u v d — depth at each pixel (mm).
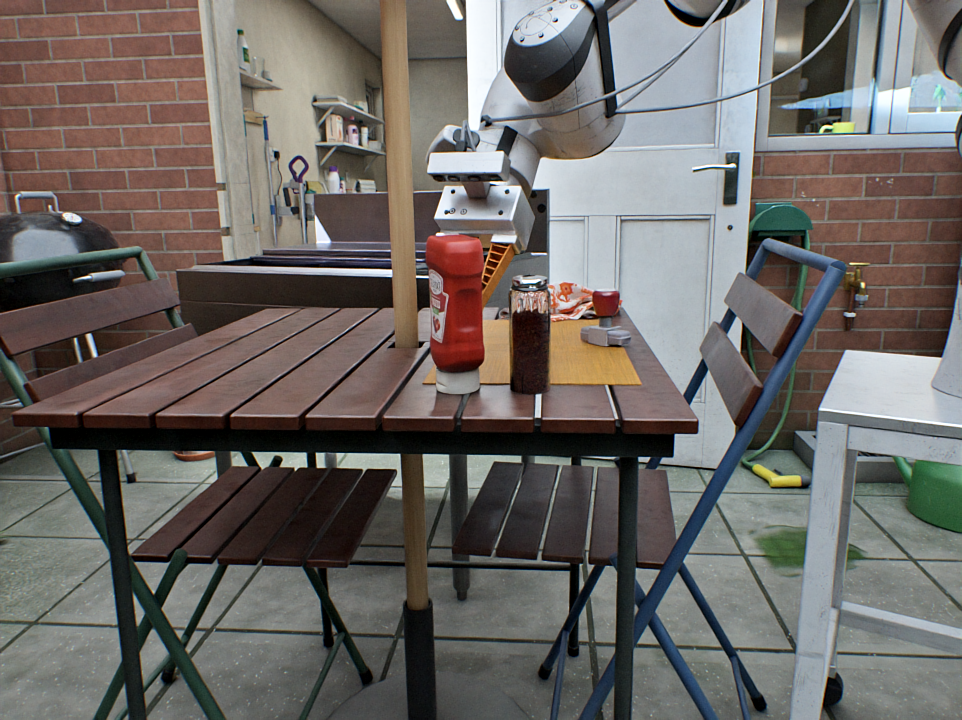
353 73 6803
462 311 743
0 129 2634
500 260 821
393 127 966
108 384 850
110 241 2399
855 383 1002
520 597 1708
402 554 1925
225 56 2632
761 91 2406
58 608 1700
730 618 1608
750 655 1479
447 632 1577
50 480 2490
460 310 742
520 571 1826
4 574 1860
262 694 1391
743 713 1165
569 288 1274
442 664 1469
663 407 718
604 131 830
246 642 1555
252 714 1337
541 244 1993
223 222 2640
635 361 915
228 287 1711
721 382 971
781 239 2474
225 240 2655
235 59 2717
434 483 2396
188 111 2559
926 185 2399
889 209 2427
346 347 1035
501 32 2363
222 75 2581
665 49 2375
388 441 742
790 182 2435
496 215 805
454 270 725
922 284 2472
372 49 7343
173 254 2685
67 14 2519
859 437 876
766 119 2424
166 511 2224
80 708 1362
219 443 759
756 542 1954
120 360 1066
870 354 1175
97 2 2501
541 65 749
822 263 810
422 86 7952
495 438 731
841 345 2544
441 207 838
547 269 2008
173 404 777
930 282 2468
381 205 2161
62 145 2627
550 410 715
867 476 2328
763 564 1839
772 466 2489
